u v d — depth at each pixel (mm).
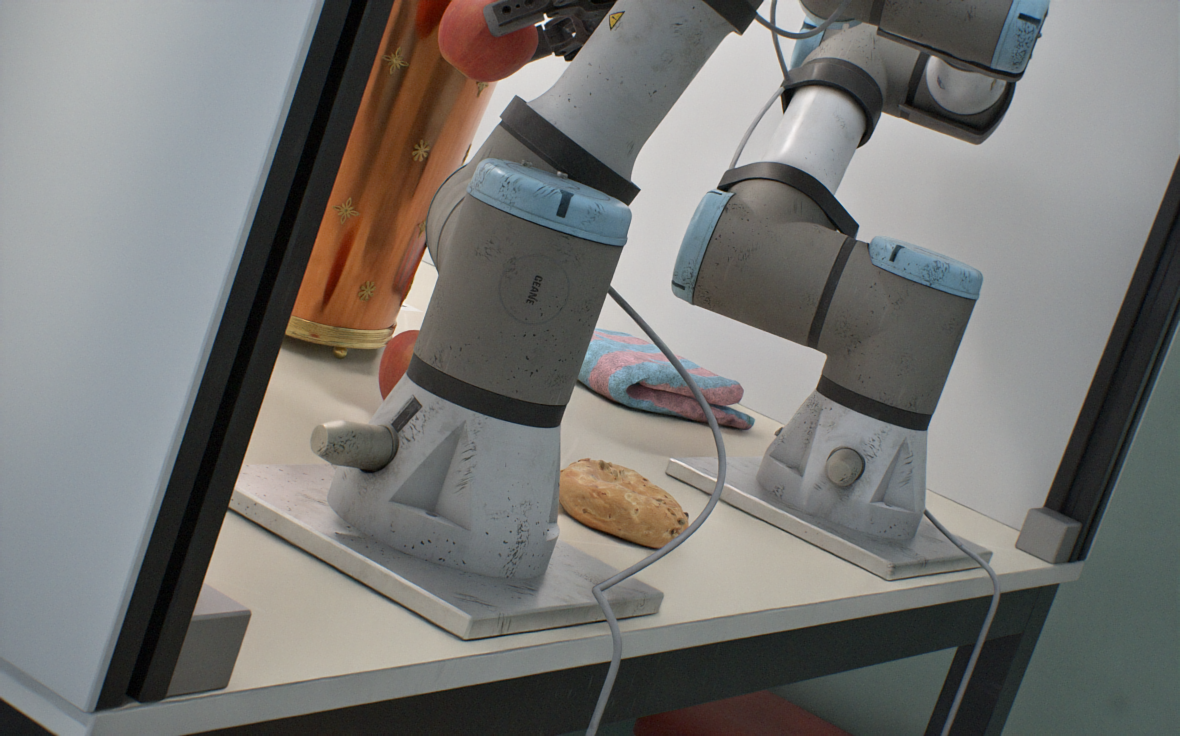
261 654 951
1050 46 1884
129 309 822
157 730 865
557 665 1125
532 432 1149
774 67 2022
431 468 1136
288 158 802
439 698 1059
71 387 835
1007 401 1888
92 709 827
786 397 1999
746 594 1343
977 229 1910
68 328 838
